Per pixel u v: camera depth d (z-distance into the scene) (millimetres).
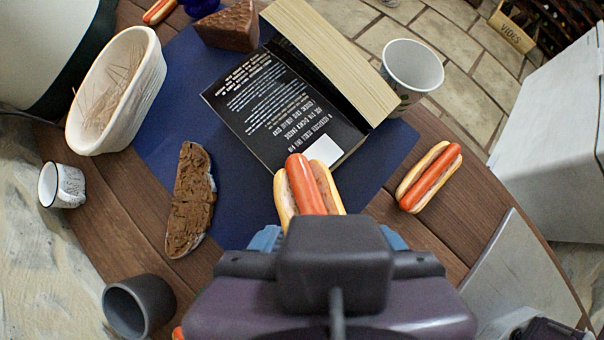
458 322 55
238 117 262
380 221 334
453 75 1253
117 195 359
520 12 1122
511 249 298
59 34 254
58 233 317
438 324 56
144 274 315
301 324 62
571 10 802
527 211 873
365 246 65
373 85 238
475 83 1246
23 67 219
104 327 263
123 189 360
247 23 314
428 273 84
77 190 340
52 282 233
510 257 296
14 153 300
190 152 341
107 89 330
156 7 374
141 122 369
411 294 71
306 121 259
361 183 341
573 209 577
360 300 62
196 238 328
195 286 334
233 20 317
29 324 145
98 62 317
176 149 362
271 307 69
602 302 379
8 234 198
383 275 60
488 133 1198
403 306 66
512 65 1250
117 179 363
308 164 191
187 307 330
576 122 514
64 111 388
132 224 351
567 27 895
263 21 221
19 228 228
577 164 465
